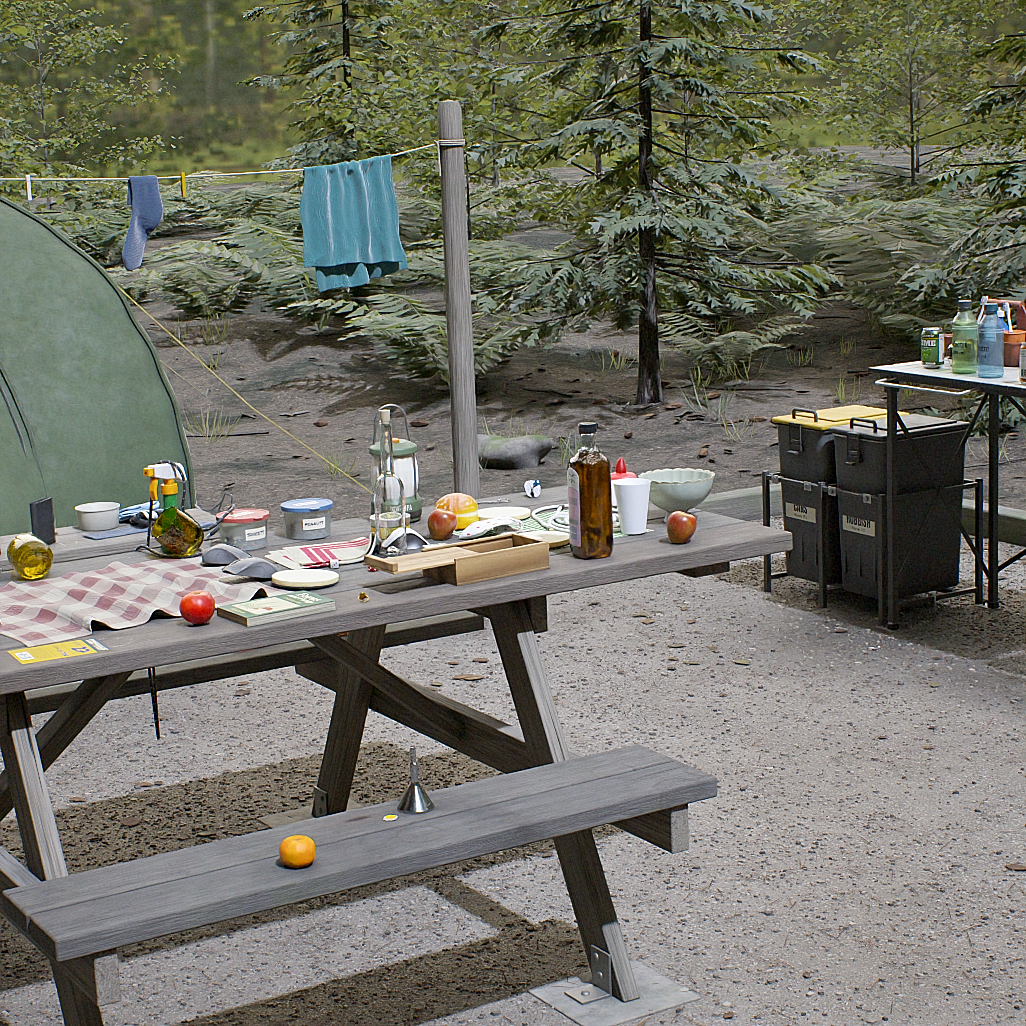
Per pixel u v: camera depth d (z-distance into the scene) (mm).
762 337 11455
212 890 3282
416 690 4237
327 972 4046
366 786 5136
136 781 5247
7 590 4005
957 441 6543
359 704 4651
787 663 6073
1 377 8177
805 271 10617
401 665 6223
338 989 3966
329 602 3740
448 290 6817
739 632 6440
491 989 3938
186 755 5442
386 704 4600
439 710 4271
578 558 4082
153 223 6256
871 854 4540
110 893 3289
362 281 6651
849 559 6611
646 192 10179
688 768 3777
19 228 8545
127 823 4929
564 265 10103
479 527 4291
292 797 5063
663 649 6281
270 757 5396
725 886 4398
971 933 4104
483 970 4018
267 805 5027
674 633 6460
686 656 6193
